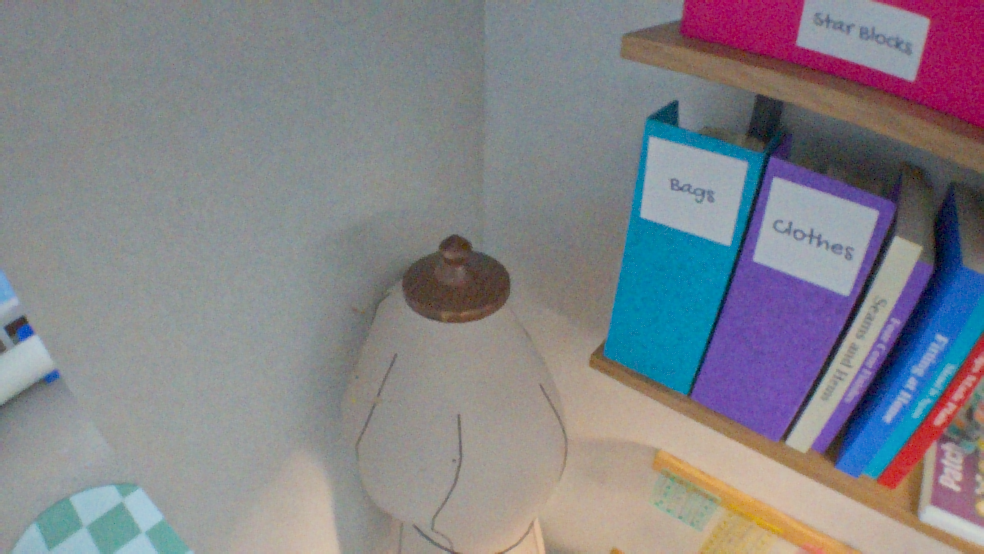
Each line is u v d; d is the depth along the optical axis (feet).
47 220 1.271
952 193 1.347
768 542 2.769
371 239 2.405
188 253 1.704
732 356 1.570
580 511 3.864
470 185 2.827
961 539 1.217
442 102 2.407
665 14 1.871
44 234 1.276
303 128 1.885
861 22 0.967
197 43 1.439
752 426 1.631
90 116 1.269
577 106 2.320
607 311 2.778
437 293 1.701
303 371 2.375
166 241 1.620
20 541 5.109
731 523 2.898
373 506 3.334
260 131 1.749
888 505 1.368
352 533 3.259
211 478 2.140
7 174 1.129
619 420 3.111
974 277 1.003
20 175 1.161
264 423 2.292
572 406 3.328
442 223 2.768
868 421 1.354
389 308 2.018
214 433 2.074
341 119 2.006
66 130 1.227
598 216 2.535
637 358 1.825
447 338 1.681
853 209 1.141
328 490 2.873
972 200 1.299
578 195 2.552
